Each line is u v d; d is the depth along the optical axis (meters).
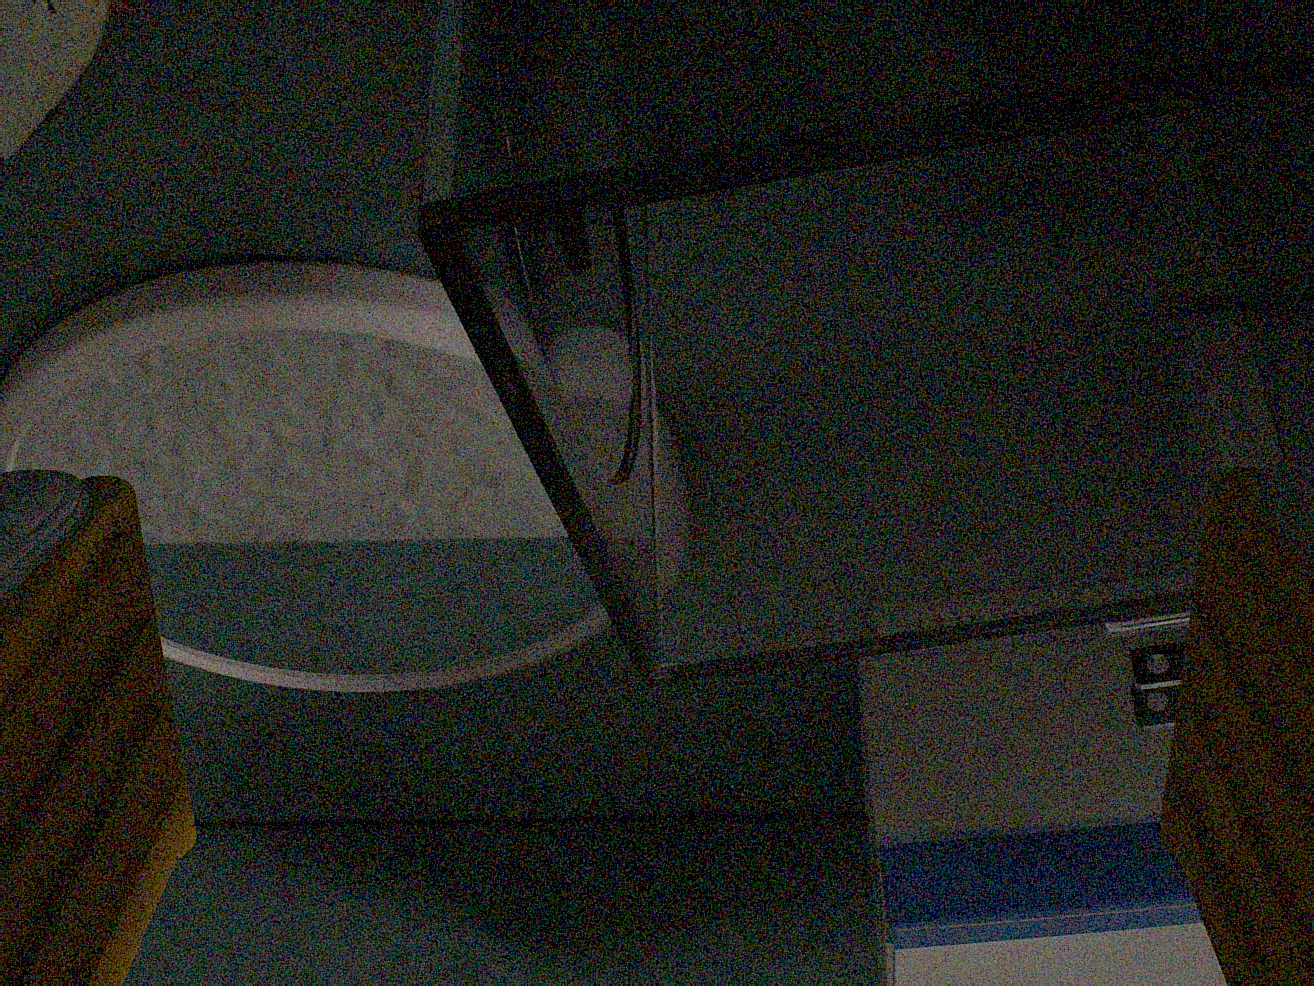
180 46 0.214
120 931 0.090
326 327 0.242
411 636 0.316
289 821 0.407
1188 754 0.095
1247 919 0.087
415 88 0.222
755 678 0.354
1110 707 0.310
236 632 0.314
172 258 0.247
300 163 0.232
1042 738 0.308
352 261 0.249
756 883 0.397
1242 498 0.088
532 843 0.403
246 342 0.247
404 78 0.220
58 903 0.082
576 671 0.350
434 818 0.407
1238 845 0.086
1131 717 0.308
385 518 0.285
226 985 0.383
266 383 0.255
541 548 0.293
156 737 0.096
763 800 0.403
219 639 0.316
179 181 0.234
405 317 0.243
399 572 0.298
